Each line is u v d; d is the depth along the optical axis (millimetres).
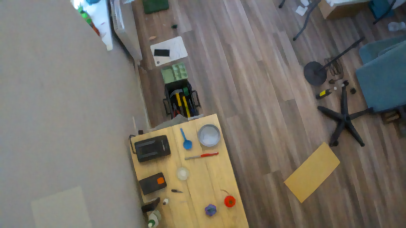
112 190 794
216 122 1145
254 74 1968
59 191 484
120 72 1380
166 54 1979
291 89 1950
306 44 2030
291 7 2099
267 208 1775
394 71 1509
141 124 1601
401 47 1397
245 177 1818
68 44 727
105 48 1171
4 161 347
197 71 1966
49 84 560
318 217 1761
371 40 2059
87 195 608
